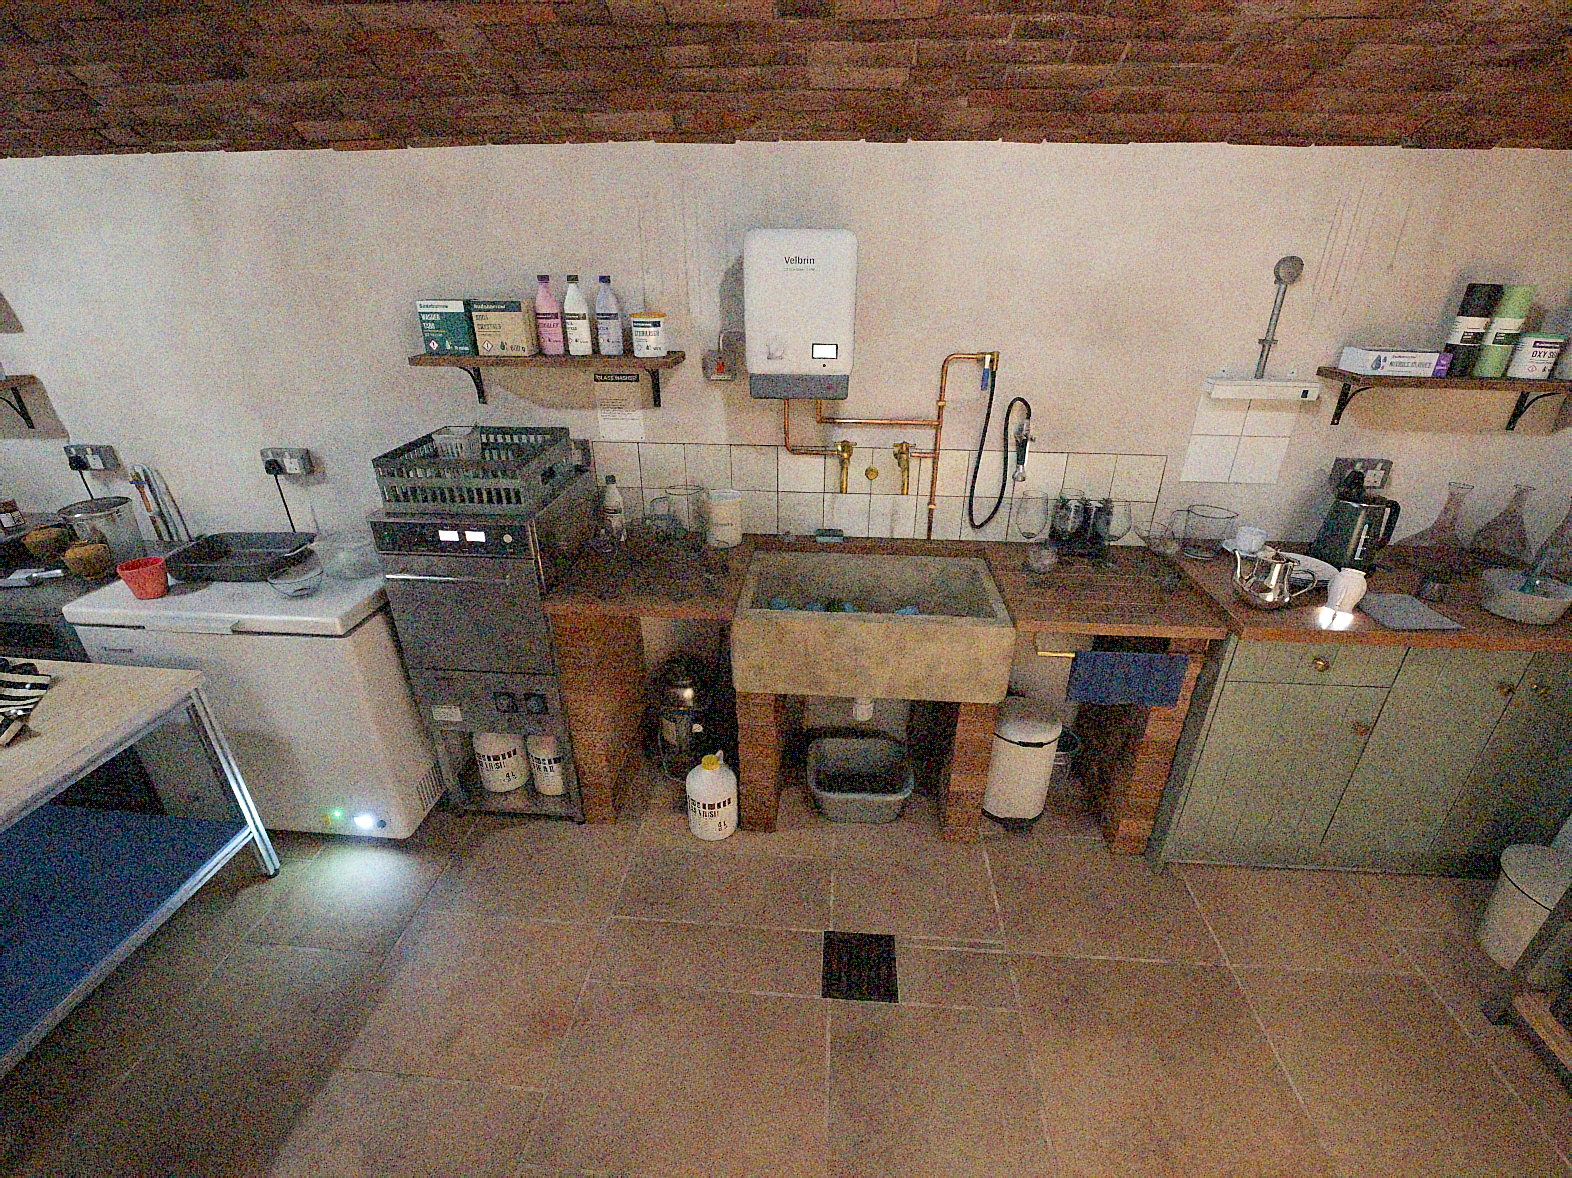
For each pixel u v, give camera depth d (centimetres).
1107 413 212.7
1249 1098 157.7
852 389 215.3
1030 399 212.6
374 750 206.5
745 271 181.3
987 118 177.6
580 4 146.0
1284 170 182.1
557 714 211.2
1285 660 180.2
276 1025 171.8
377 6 148.8
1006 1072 163.4
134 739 168.3
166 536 256.5
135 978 182.2
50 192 206.8
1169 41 151.3
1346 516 196.8
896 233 195.8
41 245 213.8
